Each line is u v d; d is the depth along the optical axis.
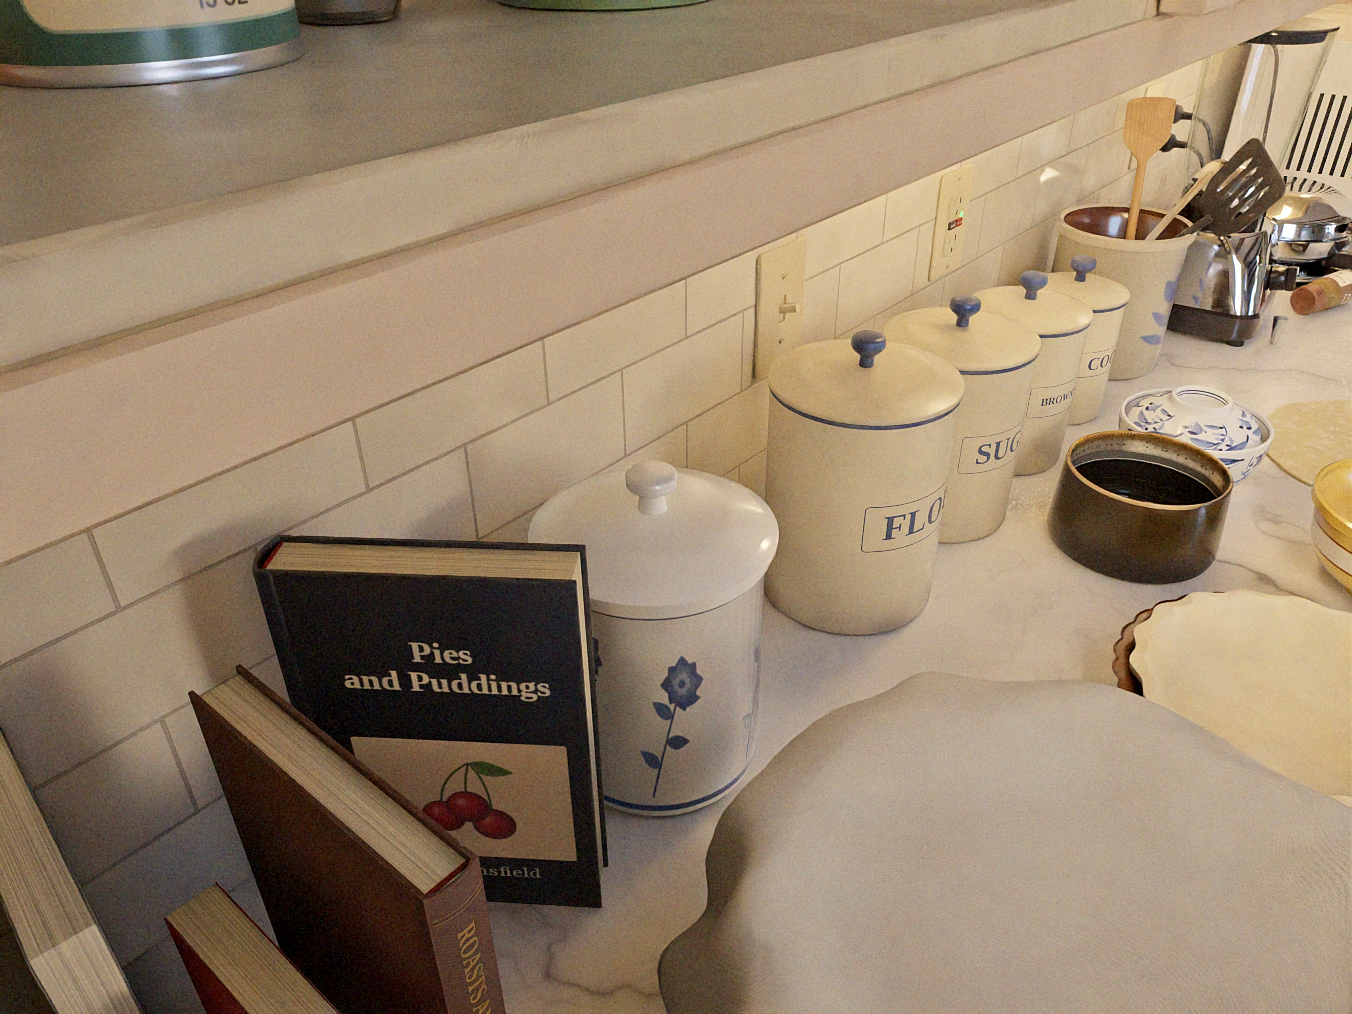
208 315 0.174
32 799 0.426
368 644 0.528
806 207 0.301
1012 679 0.804
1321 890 0.471
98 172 0.183
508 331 0.226
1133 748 0.540
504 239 0.216
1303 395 1.217
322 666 0.539
